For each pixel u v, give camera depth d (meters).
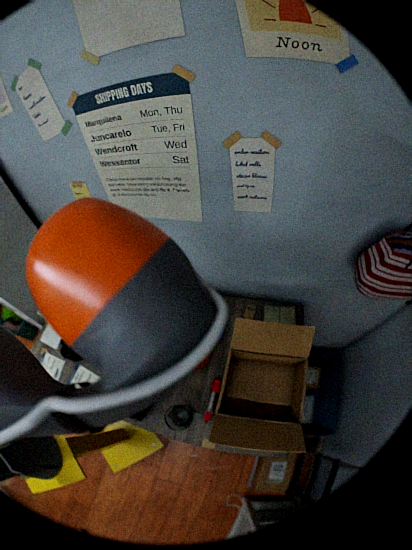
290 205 0.455
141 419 0.532
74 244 0.122
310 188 0.398
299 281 0.664
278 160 0.380
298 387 0.503
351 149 0.286
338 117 0.254
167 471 0.957
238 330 0.602
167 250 0.146
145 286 0.123
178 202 0.566
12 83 0.346
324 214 0.432
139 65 0.301
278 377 0.591
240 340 0.596
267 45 0.209
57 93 0.374
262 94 0.287
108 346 0.115
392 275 0.332
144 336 0.109
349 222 0.414
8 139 0.519
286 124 0.314
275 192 0.444
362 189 0.335
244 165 0.419
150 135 0.427
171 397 0.631
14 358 0.127
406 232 0.303
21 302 0.807
